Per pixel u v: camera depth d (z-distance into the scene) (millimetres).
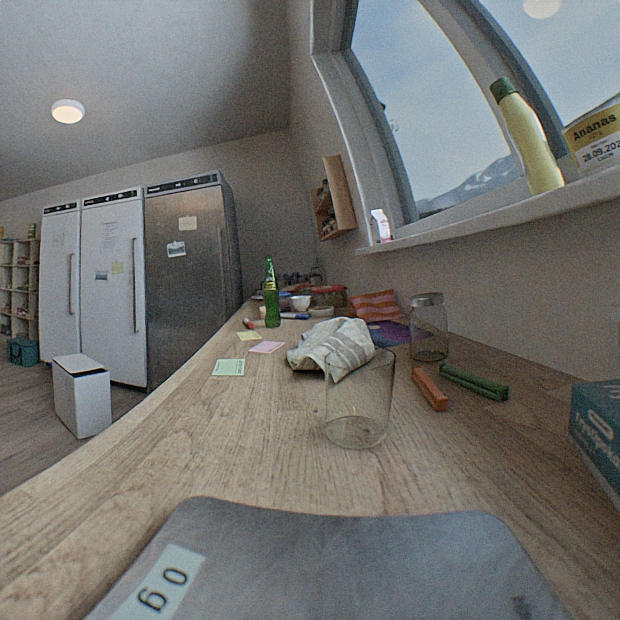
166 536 87
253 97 2007
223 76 1782
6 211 4512
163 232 2130
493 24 190
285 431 205
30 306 3074
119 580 55
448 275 323
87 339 2216
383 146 788
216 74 1765
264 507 100
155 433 239
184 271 1958
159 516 115
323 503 96
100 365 1532
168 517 113
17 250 3526
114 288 2216
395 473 93
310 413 227
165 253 2074
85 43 1465
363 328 382
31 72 1663
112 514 117
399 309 540
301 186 2275
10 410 1447
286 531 75
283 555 59
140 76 1794
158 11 1257
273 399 286
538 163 118
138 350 1954
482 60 211
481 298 222
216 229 1919
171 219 2124
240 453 184
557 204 78
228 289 1759
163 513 118
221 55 1579
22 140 2586
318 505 95
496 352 159
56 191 3918
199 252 1939
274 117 2278
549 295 96
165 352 1849
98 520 110
